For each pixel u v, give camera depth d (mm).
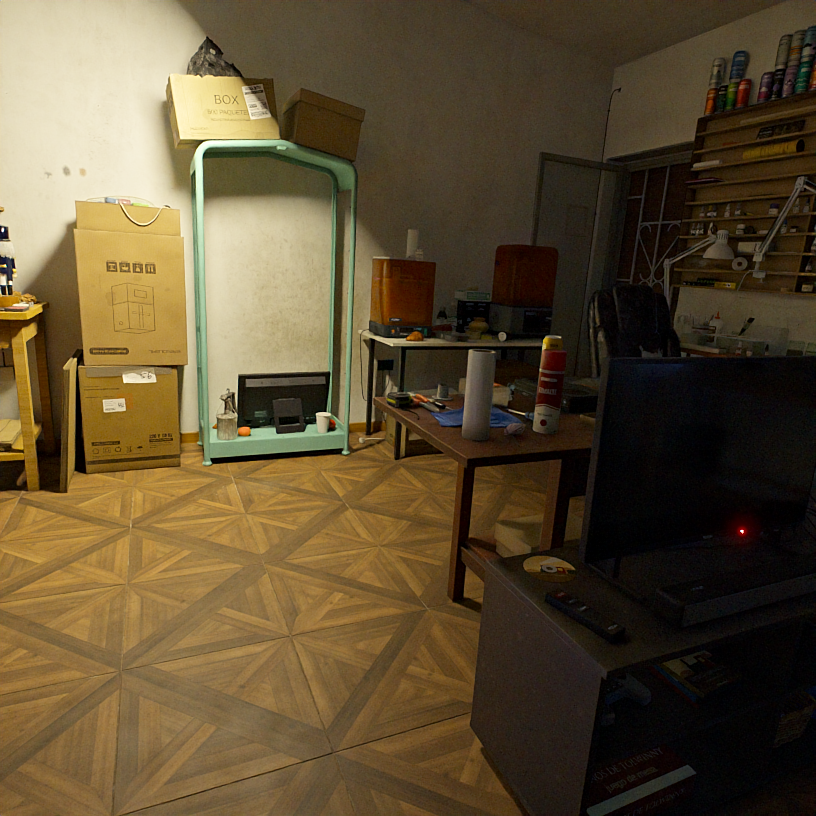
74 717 1448
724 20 3323
